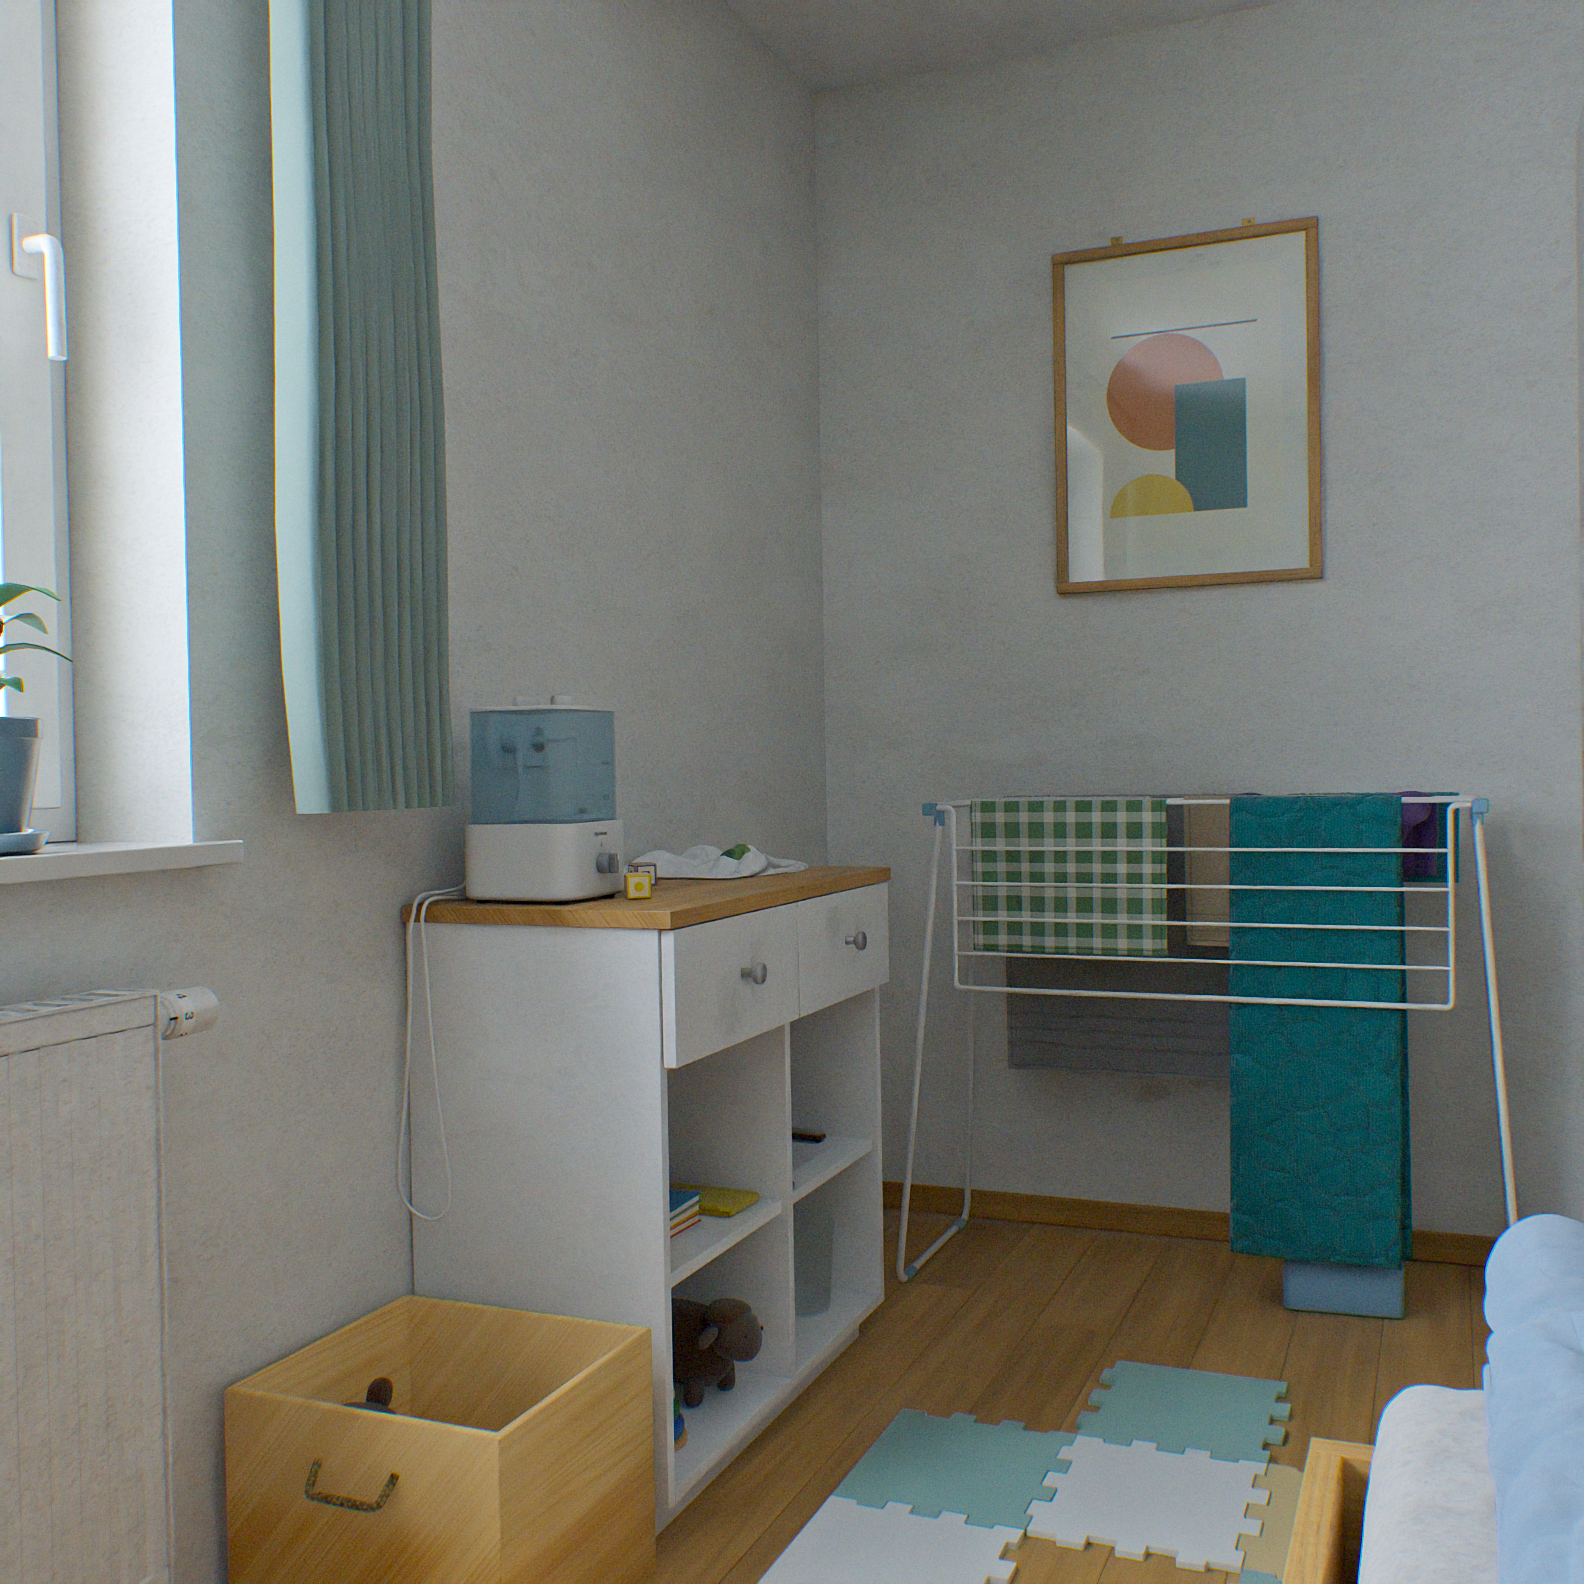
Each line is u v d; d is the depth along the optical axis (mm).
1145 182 3170
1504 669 2934
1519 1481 786
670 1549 1950
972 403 3320
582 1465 1734
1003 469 3297
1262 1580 1832
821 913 2361
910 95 3358
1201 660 3148
